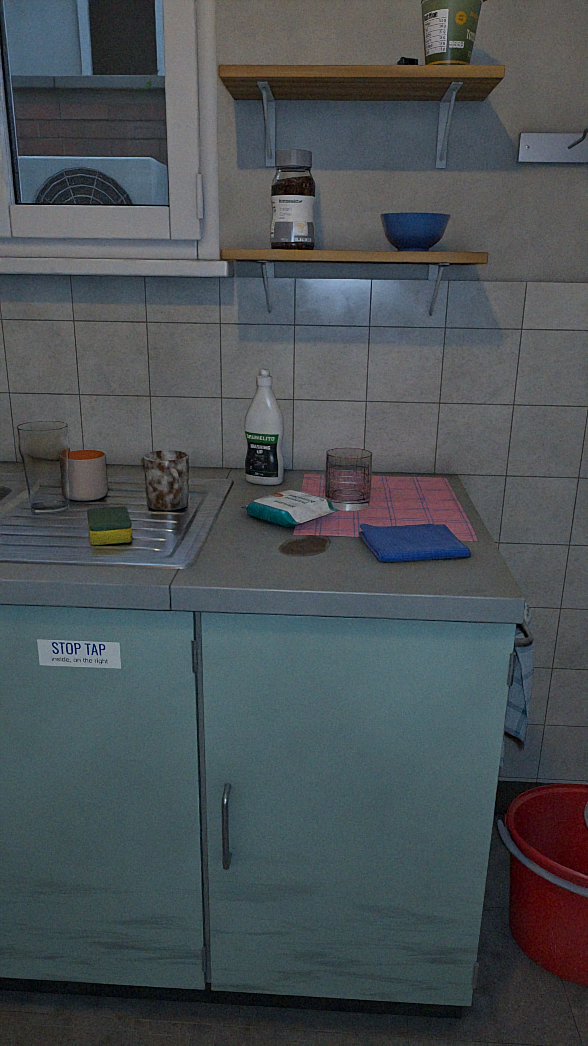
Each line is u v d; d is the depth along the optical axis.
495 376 1.550
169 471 1.329
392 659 1.083
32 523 1.295
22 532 1.252
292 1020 1.369
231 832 1.195
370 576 1.087
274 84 1.292
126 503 1.402
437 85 1.282
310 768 1.149
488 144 1.424
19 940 1.292
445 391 1.566
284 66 1.234
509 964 1.485
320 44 1.387
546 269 1.487
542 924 1.445
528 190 1.445
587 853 1.617
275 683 1.106
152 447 1.639
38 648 1.109
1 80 1.480
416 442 1.603
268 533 1.253
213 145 1.492
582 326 1.510
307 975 1.281
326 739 1.131
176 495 1.316
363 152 1.440
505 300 1.502
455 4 1.216
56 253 1.573
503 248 1.480
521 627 1.195
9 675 1.127
